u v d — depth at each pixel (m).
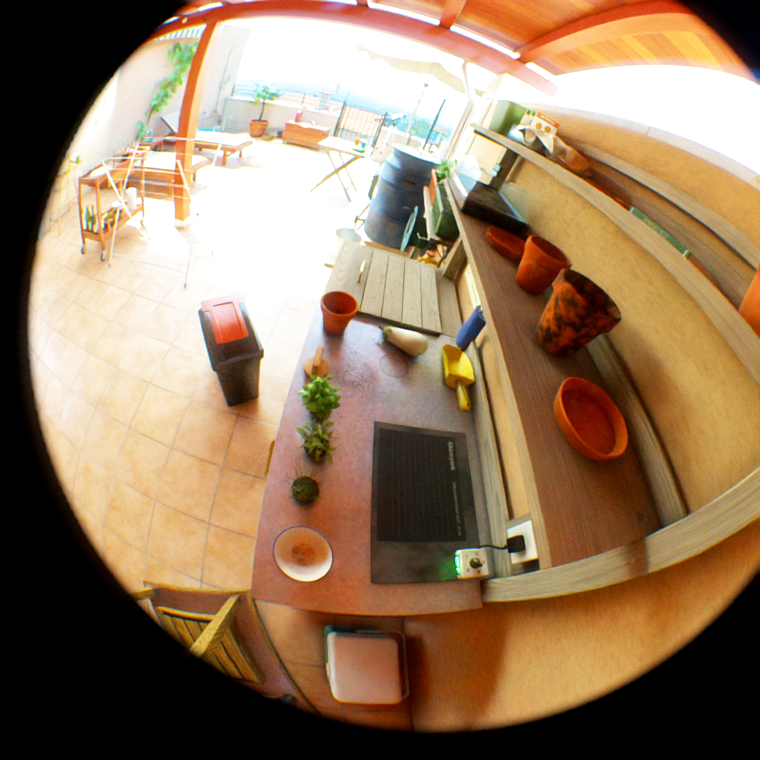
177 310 1.658
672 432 0.361
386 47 2.313
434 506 0.664
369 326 1.046
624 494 0.320
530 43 1.384
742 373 0.268
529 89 1.652
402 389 0.906
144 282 1.642
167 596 0.463
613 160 0.558
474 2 1.076
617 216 0.272
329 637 0.638
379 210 2.367
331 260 2.725
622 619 0.264
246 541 0.981
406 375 0.952
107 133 1.637
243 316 1.309
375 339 1.012
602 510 0.291
